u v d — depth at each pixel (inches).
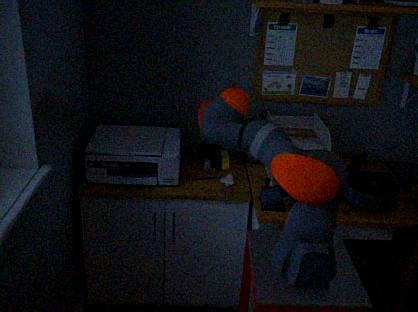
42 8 61.95
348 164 90.60
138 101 91.55
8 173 60.80
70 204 80.26
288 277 59.97
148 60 88.04
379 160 98.14
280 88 90.36
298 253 58.49
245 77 89.80
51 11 65.86
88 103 91.36
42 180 60.39
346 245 107.64
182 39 86.43
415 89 91.43
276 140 58.30
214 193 80.85
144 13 84.28
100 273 87.86
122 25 85.14
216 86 90.48
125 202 81.14
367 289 102.29
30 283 61.09
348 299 57.40
